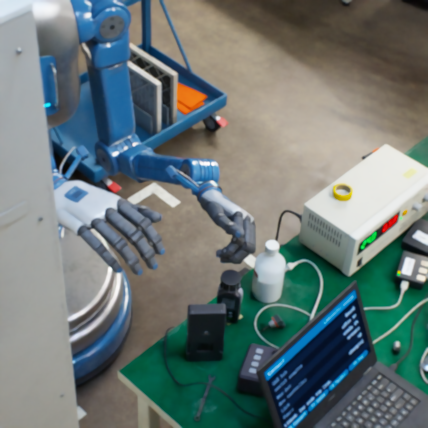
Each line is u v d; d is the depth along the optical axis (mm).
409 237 2470
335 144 3920
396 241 2500
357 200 2392
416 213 2506
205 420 2091
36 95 1262
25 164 1320
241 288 2225
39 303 1526
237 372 2184
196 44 4381
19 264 1433
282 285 2321
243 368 2117
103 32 2369
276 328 2279
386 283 2395
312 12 4606
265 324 2286
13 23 1166
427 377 2197
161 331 3199
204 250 3469
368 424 2074
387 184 2438
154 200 3643
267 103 4094
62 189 1839
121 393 3019
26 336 1550
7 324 1495
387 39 4468
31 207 1380
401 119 4052
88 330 2927
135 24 4474
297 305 2332
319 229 2380
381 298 2359
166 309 3266
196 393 2139
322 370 2056
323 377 2062
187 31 4452
